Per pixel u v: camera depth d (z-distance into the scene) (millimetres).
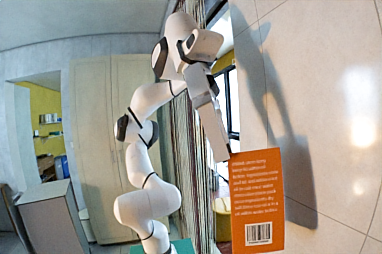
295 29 238
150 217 475
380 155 128
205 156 1131
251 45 366
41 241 763
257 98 375
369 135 143
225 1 805
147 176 553
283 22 260
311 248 227
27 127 1669
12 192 1217
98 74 1285
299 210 266
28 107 1702
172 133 1941
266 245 210
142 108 568
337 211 187
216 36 264
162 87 569
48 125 3197
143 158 620
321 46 197
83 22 1254
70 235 932
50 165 2641
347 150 177
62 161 3334
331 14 165
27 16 814
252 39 359
